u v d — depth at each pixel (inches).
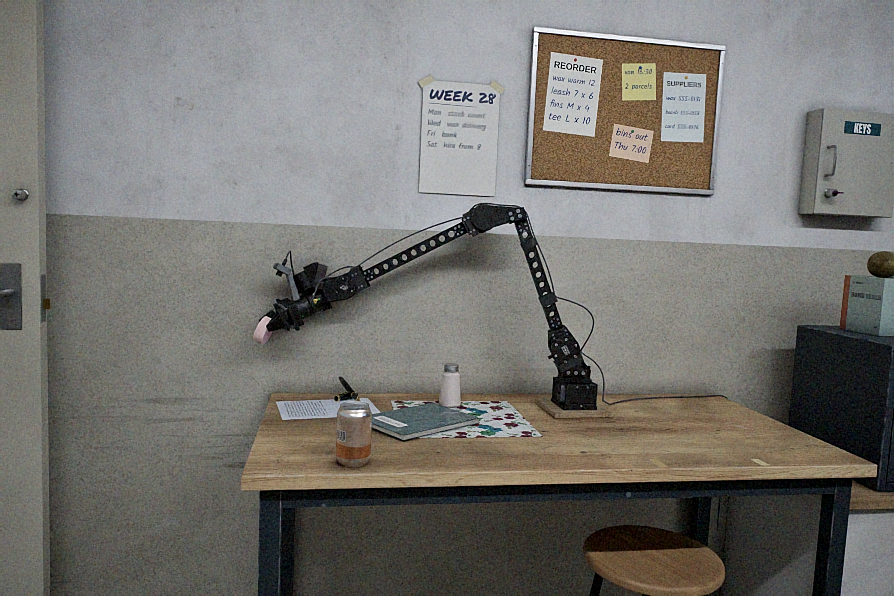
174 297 69.08
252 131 68.78
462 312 74.37
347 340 72.53
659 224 77.29
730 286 79.56
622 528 67.97
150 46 66.37
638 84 74.73
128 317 68.52
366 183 71.24
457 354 74.75
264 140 69.06
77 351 68.02
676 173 76.56
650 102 75.20
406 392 74.20
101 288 67.81
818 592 59.17
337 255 71.45
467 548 77.24
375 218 71.76
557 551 79.19
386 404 68.88
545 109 73.24
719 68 76.00
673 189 76.49
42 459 62.50
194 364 70.08
